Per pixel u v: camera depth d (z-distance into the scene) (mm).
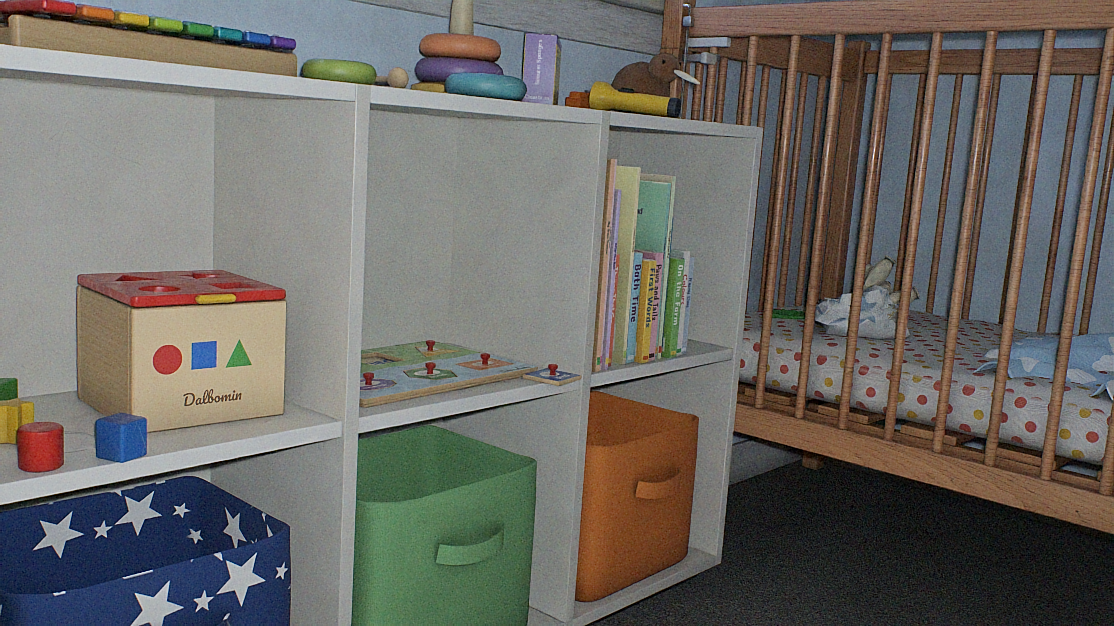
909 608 1714
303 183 1120
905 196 2254
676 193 1723
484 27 1554
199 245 1240
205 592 1024
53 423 907
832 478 2386
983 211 2226
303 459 1161
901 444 1587
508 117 1297
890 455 1598
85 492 1185
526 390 1316
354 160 1059
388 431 1507
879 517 2145
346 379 1097
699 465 1735
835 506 2194
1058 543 2066
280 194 1150
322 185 1097
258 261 1190
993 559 1956
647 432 1752
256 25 1277
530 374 1358
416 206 1479
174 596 1001
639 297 1496
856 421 1668
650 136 1749
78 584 1173
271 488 1210
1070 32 2086
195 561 1012
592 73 1750
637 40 1799
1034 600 1782
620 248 1474
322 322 1117
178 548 1248
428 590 1251
